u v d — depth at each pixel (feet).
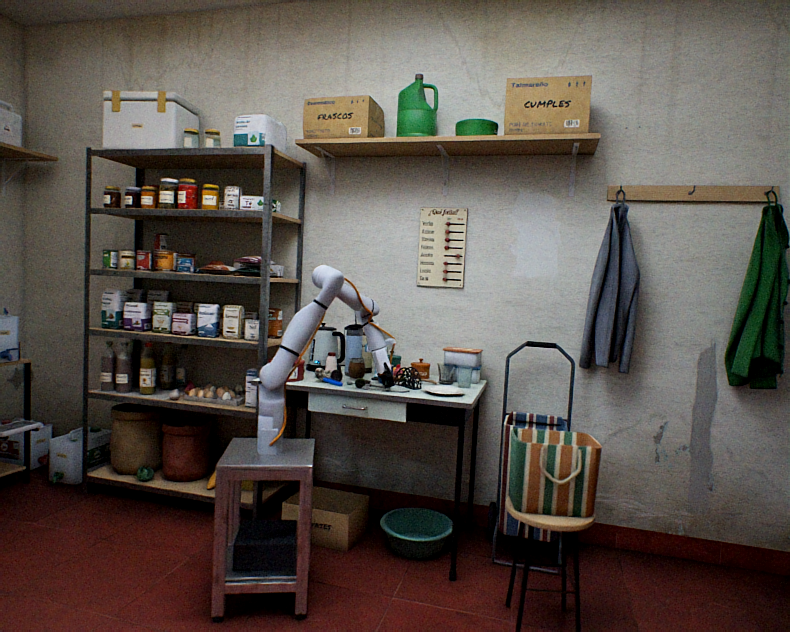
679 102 8.027
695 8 7.910
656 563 8.147
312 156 9.555
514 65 8.600
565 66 8.406
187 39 10.069
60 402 11.268
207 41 9.965
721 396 8.087
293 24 9.518
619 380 8.442
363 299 7.323
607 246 7.940
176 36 10.125
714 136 7.932
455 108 8.872
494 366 8.927
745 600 7.262
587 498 6.041
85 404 9.521
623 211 7.993
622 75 8.206
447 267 8.999
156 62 10.263
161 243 9.651
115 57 10.490
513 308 8.800
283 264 9.806
